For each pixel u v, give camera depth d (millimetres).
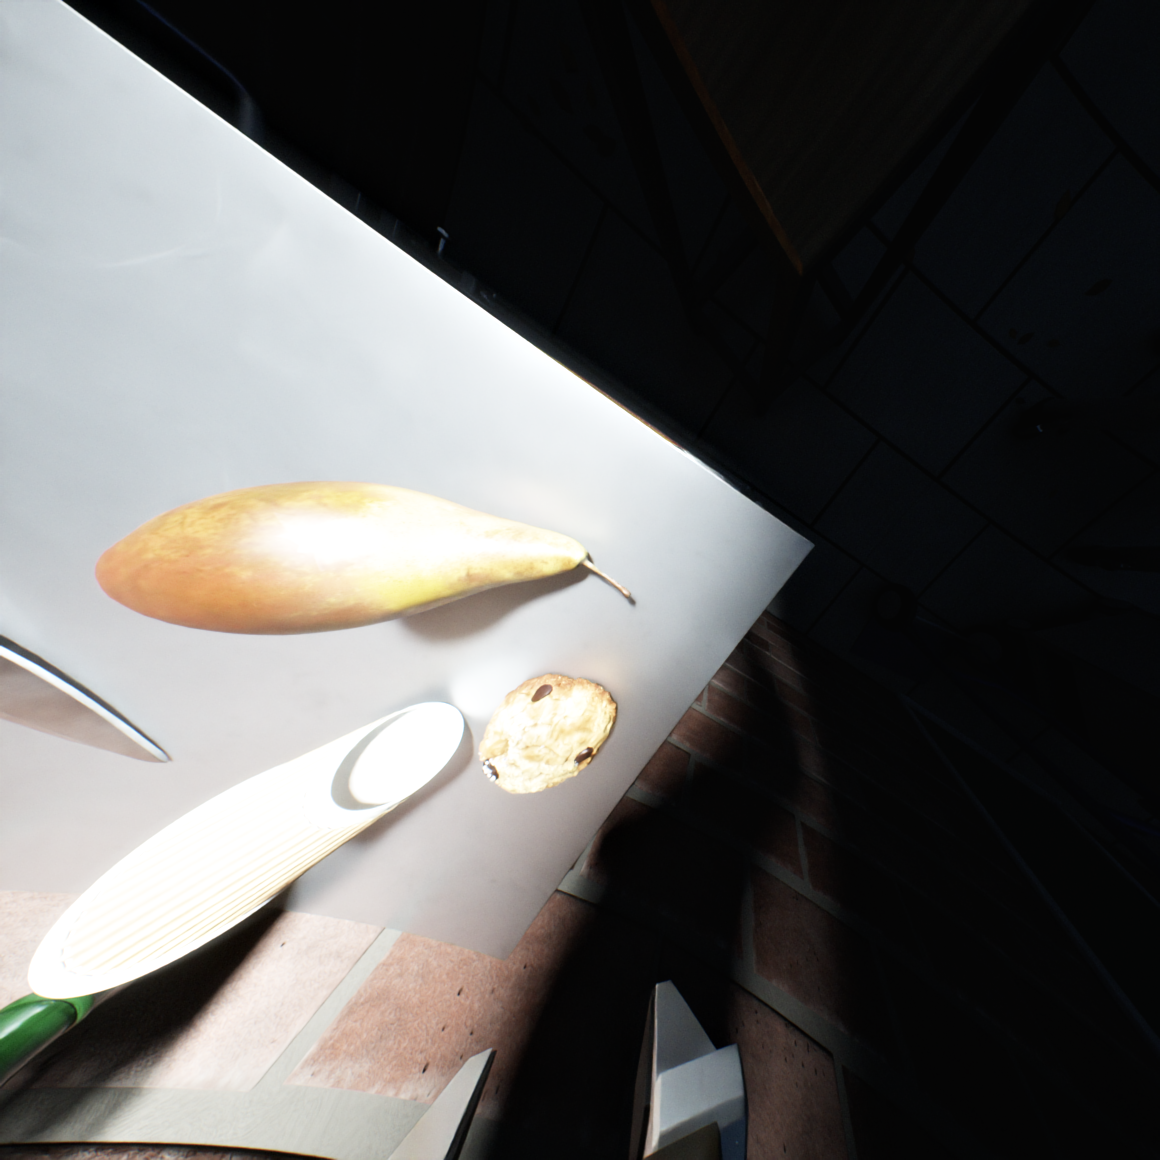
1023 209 856
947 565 1094
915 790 725
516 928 229
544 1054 225
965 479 1017
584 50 782
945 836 659
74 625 171
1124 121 832
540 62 786
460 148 1055
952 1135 333
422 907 221
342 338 143
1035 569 1098
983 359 934
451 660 182
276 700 184
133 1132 181
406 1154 97
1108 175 851
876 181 270
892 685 1212
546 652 182
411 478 157
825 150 265
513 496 159
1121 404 767
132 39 570
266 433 152
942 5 253
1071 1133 409
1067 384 956
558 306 885
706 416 959
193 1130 184
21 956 194
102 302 142
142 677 178
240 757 191
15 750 185
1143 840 1365
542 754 163
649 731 197
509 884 221
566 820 211
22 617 170
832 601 1124
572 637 180
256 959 206
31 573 166
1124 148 843
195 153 132
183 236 137
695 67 255
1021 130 824
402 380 147
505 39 783
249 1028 196
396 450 154
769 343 467
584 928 262
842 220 275
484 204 838
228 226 136
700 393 942
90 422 152
